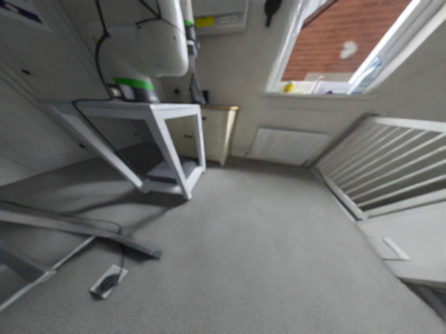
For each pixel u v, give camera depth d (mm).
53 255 488
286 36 734
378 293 431
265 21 655
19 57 763
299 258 521
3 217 264
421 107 744
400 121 635
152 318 358
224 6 598
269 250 544
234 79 902
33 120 878
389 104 773
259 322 361
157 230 604
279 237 601
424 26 582
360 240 607
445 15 518
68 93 996
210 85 981
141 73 381
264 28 674
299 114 964
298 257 524
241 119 1135
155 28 287
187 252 521
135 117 326
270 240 585
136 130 1685
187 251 525
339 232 641
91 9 818
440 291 439
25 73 786
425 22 582
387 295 428
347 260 522
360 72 774
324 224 682
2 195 764
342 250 559
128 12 778
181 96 1123
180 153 1321
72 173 1021
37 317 350
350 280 461
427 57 602
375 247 566
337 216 738
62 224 365
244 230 626
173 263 483
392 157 1022
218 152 1135
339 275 473
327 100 845
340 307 396
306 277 463
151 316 361
